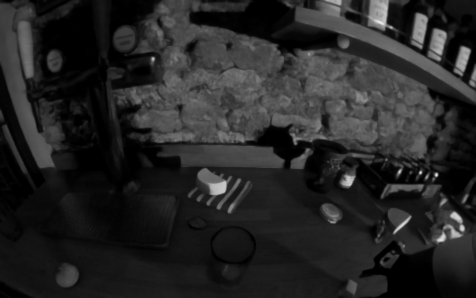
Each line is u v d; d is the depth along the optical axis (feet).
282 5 1.246
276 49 1.624
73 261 1.102
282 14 1.307
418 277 0.419
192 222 1.499
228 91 1.915
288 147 2.124
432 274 0.362
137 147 2.102
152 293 1.000
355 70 1.605
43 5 0.894
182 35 1.504
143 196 1.695
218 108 2.030
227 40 1.546
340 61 1.610
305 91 1.881
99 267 1.102
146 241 1.239
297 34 1.137
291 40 1.509
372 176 1.846
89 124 2.081
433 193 1.735
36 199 1.669
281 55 1.617
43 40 1.277
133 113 2.042
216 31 1.484
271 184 1.990
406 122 1.946
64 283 0.855
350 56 1.513
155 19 1.382
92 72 1.065
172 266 1.175
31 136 2.046
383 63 1.278
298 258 1.226
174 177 2.081
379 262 0.748
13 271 0.885
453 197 1.643
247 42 1.555
